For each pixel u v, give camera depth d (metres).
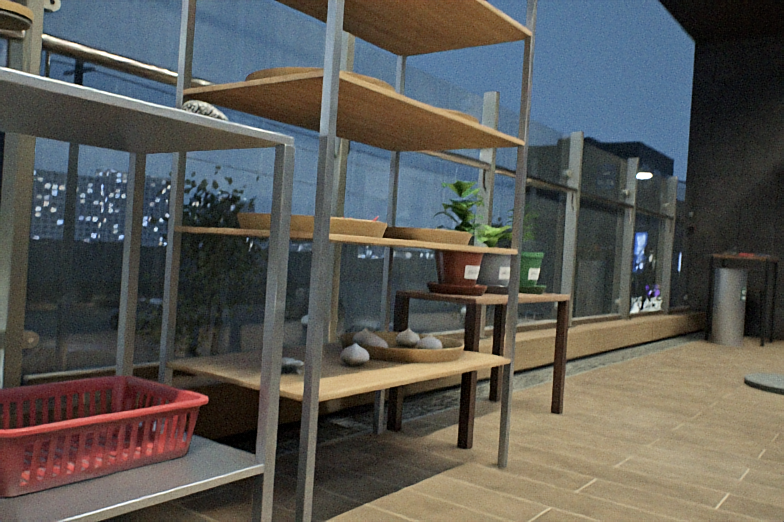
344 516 1.486
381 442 2.077
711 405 2.980
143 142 1.272
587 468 1.948
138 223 1.446
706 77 6.717
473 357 1.887
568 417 2.573
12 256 1.573
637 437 2.339
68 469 1.084
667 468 1.998
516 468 1.906
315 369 1.265
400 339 1.951
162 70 1.862
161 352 1.529
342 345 1.839
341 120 1.704
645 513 1.622
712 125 6.669
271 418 1.183
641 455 2.118
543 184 3.851
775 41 6.374
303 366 1.576
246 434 2.039
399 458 1.928
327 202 1.268
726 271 5.482
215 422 1.918
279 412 2.115
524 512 1.578
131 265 1.438
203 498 1.537
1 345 1.582
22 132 1.242
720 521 1.601
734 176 6.537
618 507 1.650
